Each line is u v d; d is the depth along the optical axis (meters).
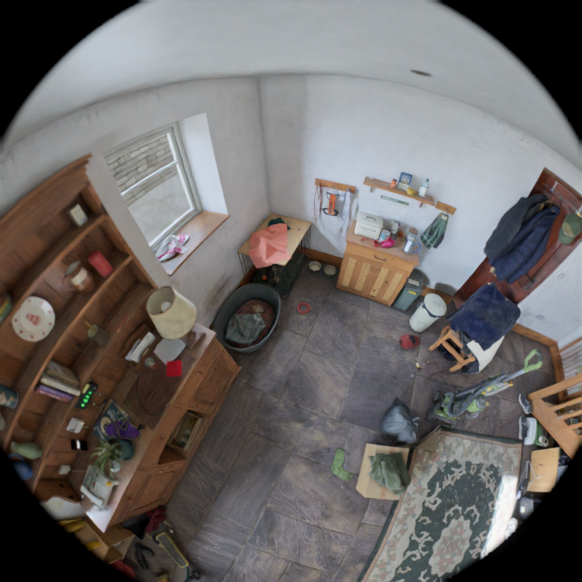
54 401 0.589
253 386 1.888
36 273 0.441
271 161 1.975
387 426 1.435
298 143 1.713
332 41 0.312
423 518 0.978
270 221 2.375
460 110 0.894
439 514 0.964
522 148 0.790
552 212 0.818
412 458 1.363
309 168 1.889
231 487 1.295
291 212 2.427
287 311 2.399
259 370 1.984
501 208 1.236
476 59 0.165
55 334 0.558
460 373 1.814
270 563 0.847
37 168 0.372
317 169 1.865
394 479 1.017
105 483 0.590
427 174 1.424
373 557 0.819
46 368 0.514
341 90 1.183
